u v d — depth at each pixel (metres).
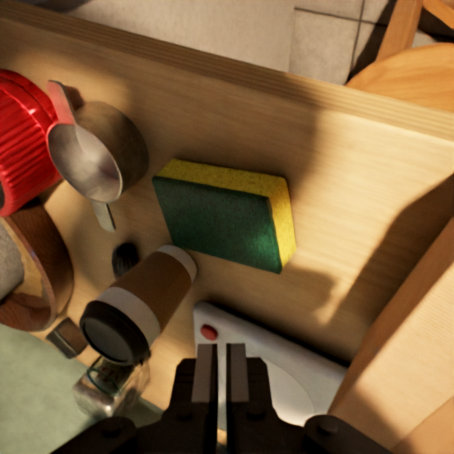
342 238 0.370
